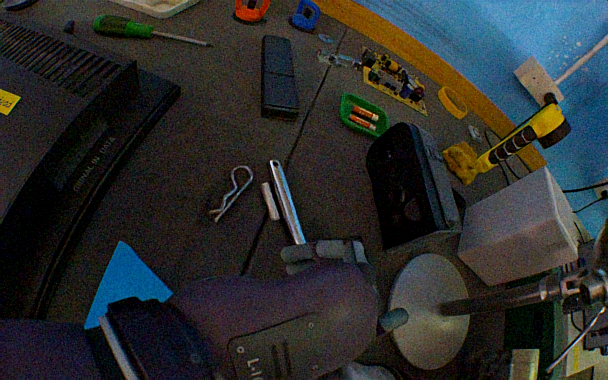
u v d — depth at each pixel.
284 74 0.323
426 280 0.270
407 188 0.258
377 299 0.128
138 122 0.212
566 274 0.135
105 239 0.174
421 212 0.243
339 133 0.340
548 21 0.348
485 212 0.323
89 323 0.137
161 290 0.177
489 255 0.288
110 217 0.184
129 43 0.270
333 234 0.269
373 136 0.347
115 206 0.190
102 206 0.184
